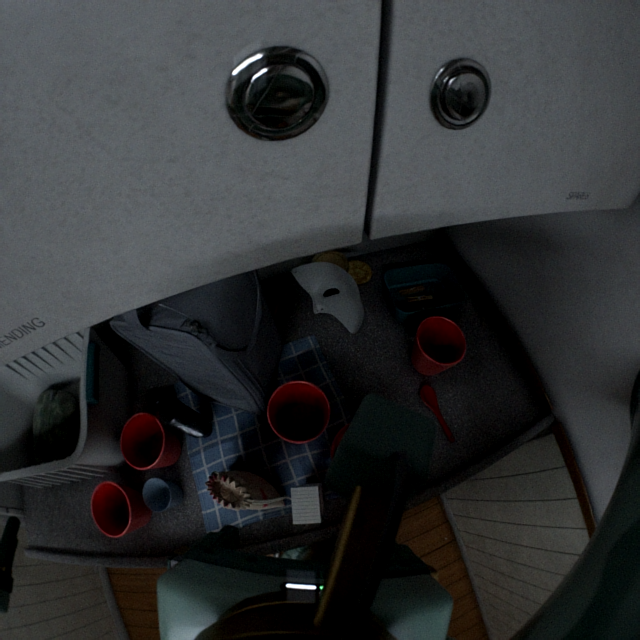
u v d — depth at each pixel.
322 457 0.503
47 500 0.415
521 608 0.523
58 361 0.502
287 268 0.715
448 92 0.084
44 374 0.510
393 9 0.055
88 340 0.418
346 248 0.719
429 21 0.058
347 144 0.104
